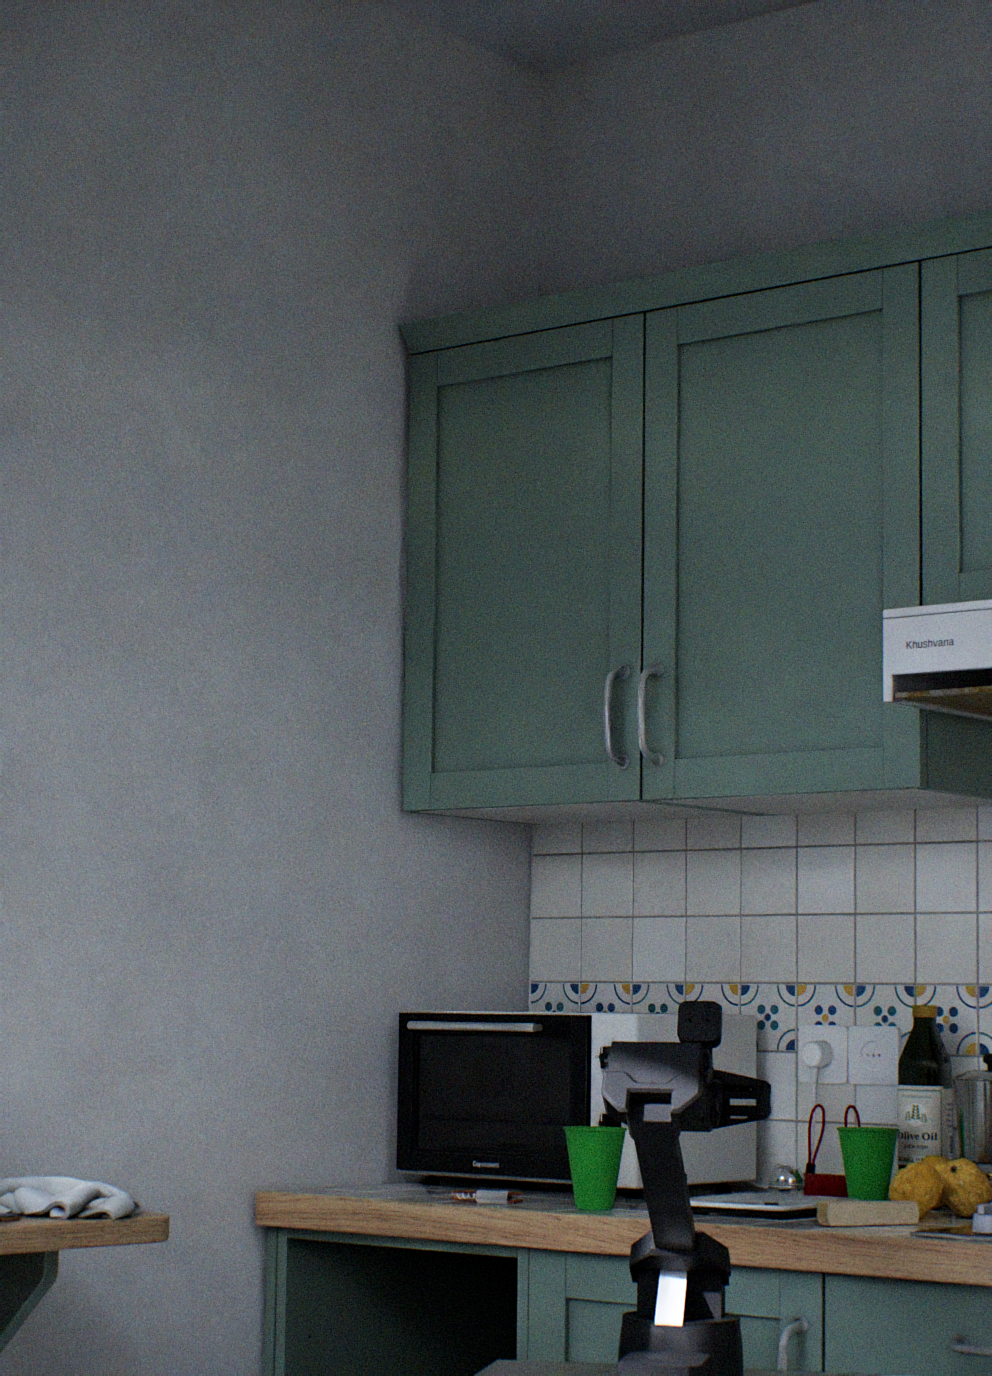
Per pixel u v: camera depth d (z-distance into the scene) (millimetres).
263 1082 3874
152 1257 3690
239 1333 3808
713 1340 2807
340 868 4024
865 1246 3204
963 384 3573
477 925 4259
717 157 4267
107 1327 3620
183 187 3856
